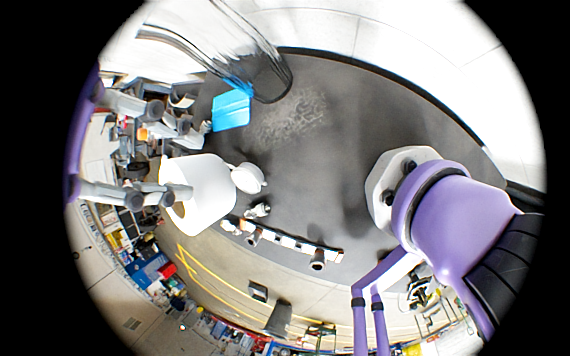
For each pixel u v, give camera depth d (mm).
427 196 87
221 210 224
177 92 431
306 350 3737
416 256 124
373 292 155
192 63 353
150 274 2790
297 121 198
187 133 70
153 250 3169
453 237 52
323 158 207
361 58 214
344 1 76
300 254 272
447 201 66
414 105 149
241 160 238
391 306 1602
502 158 119
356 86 163
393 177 147
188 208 162
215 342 3837
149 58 188
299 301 1940
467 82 84
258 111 205
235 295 2551
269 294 2065
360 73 155
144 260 2729
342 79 164
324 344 3084
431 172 89
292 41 220
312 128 197
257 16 132
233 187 248
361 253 241
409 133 165
